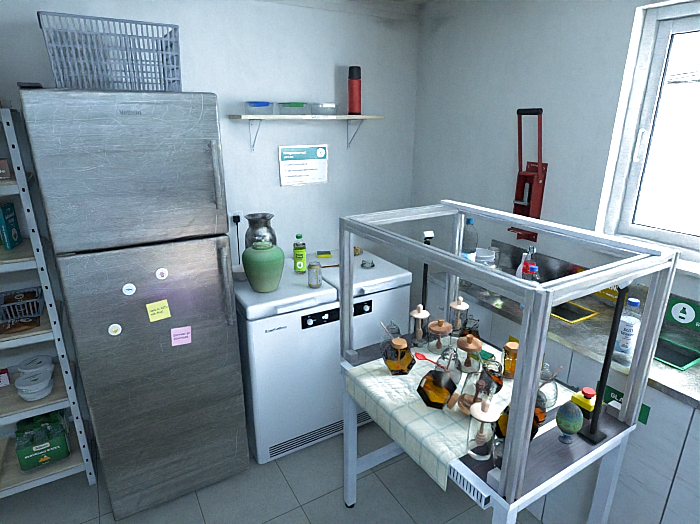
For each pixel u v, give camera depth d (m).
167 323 1.756
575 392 1.544
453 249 1.920
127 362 1.719
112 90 1.456
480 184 2.537
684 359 1.742
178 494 2.000
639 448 1.492
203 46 2.188
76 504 2.019
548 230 1.517
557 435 1.336
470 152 2.564
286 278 2.268
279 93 2.442
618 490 1.584
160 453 1.898
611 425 1.380
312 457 2.300
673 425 1.386
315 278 2.112
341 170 2.773
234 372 1.971
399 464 2.256
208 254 1.762
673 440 1.393
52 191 1.442
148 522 1.931
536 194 2.174
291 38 2.393
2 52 1.820
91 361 1.650
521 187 2.247
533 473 1.194
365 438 2.437
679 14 1.649
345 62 2.587
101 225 1.542
